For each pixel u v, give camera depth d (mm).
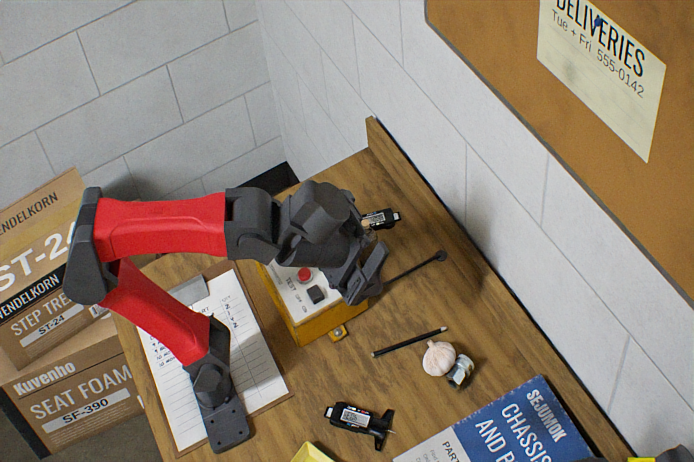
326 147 2116
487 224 1346
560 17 882
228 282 1507
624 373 1099
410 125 1497
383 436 1278
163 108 2276
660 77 763
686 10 694
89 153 2235
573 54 887
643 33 763
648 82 784
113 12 2019
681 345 940
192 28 2169
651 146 821
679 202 812
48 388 2026
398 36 1384
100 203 1057
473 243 1435
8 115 2033
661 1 720
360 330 1414
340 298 1383
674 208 824
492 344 1364
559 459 1180
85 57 2053
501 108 1141
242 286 1500
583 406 1197
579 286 1128
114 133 2240
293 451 1290
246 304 1471
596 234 1031
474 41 1096
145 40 2116
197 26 2173
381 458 1264
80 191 2006
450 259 1483
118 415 2212
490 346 1362
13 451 2224
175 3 2096
